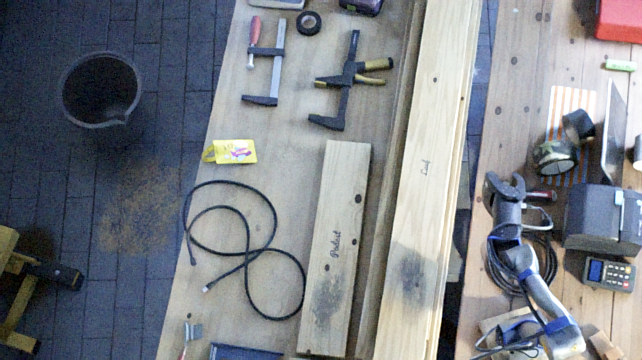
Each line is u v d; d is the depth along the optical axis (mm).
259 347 2746
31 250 3741
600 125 2948
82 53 4022
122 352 3588
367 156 2895
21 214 3795
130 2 4091
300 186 2903
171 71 3970
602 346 2711
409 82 2939
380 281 2735
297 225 2863
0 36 4071
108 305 3651
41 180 3839
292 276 2811
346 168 2885
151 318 3625
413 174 2809
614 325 2741
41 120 3928
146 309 3638
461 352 2740
